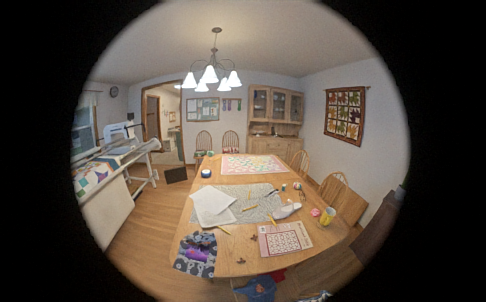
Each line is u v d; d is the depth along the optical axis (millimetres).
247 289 351
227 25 796
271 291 331
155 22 462
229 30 901
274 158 1593
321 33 632
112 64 748
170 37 818
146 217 1198
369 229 525
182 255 357
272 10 506
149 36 635
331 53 938
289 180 1060
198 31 847
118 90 1622
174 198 1755
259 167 1322
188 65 1906
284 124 2893
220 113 2683
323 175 1979
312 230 499
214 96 2540
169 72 2058
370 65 601
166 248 856
